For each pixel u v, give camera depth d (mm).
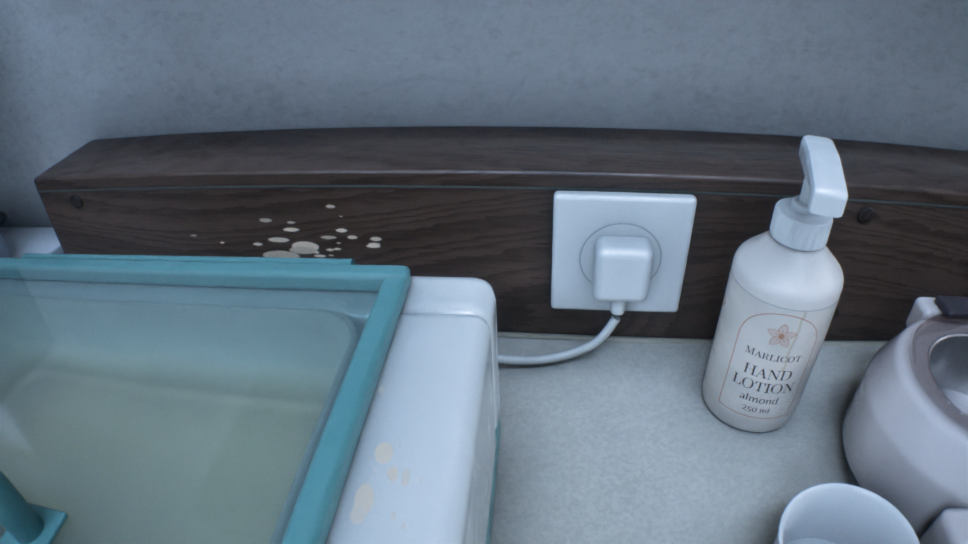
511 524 283
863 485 270
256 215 373
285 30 380
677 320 385
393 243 374
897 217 323
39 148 453
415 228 366
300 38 382
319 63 392
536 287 382
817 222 260
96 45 395
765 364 292
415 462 177
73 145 448
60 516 143
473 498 187
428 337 228
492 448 260
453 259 376
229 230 382
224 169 360
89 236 400
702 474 301
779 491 287
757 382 300
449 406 197
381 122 413
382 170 347
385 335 215
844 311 366
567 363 381
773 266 274
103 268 260
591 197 332
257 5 371
